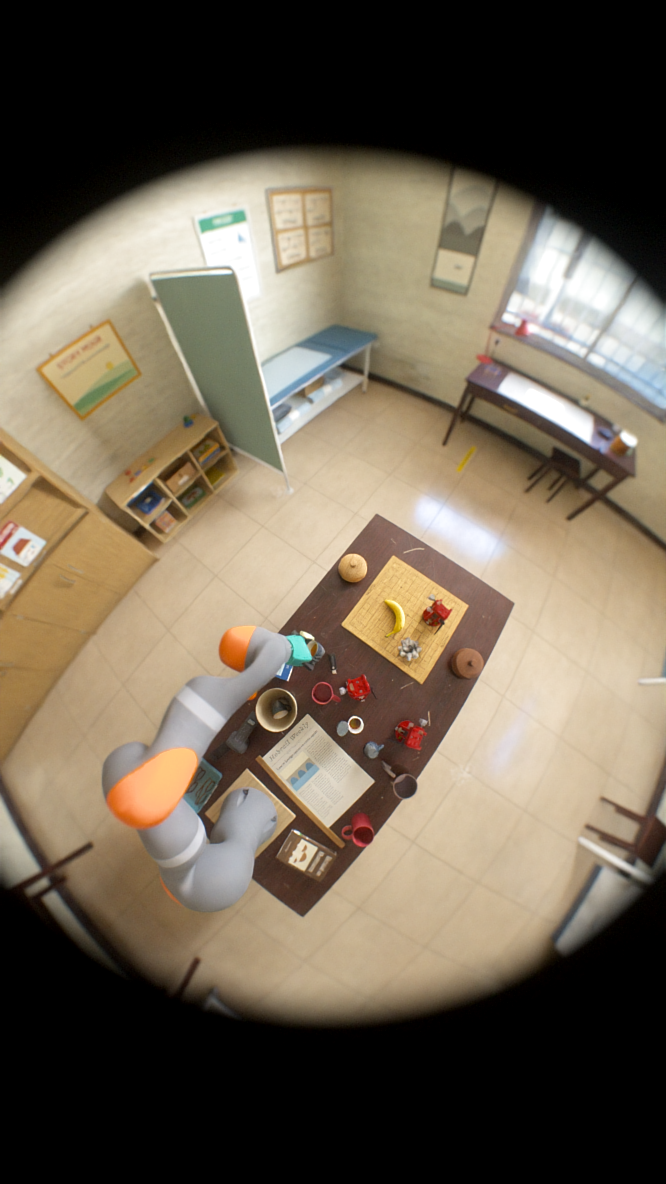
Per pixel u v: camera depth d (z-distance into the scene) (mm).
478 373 1772
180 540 2174
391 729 950
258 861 784
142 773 369
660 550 1928
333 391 2514
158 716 1661
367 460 2394
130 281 962
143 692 1723
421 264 1562
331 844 804
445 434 2507
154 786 361
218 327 1125
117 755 410
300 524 2163
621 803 1225
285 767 910
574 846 1174
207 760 930
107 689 1734
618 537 2000
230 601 1950
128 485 1646
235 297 910
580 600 1808
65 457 1317
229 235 1114
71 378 1075
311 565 2024
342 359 2092
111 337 1101
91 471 1521
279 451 1844
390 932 1094
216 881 453
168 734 434
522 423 2194
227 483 2373
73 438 1295
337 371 2660
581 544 1989
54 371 978
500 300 1507
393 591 1131
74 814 1378
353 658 1056
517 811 1325
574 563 1927
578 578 1876
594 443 1473
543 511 2126
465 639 1057
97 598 1729
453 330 1906
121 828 1364
